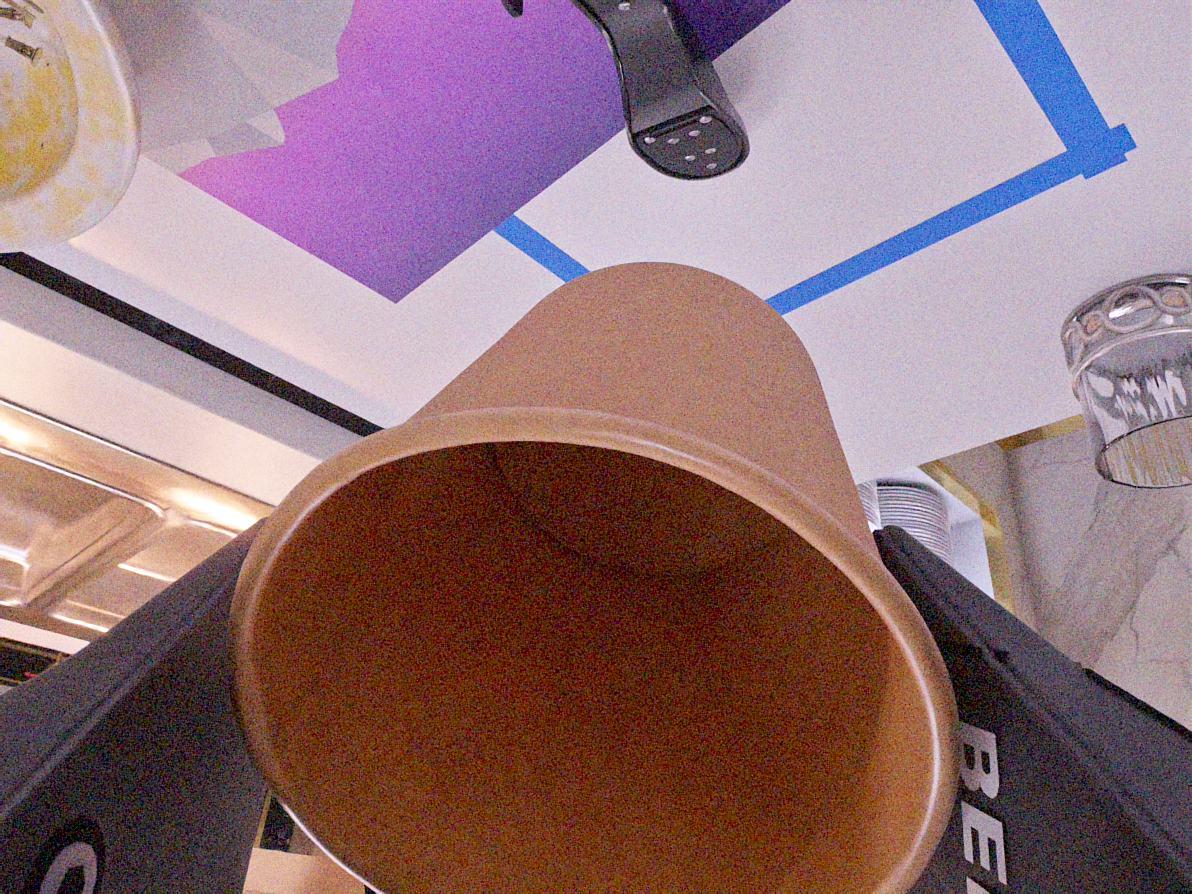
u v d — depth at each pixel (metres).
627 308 0.091
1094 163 0.454
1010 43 0.401
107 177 0.422
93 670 0.063
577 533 0.132
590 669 0.117
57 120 0.449
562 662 0.117
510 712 0.107
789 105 0.439
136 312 0.688
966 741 0.070
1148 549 1.803
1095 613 1.826
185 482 0.790
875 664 0.085
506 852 0.093
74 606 1.214
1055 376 0.613
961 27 0.396
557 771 0.103
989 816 0.066
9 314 0.602
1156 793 0.052
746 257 0.536
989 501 1.934
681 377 0.073
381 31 0.419
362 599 0.093
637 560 0.132
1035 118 0.434
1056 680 0.063
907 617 0.059
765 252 0.531
